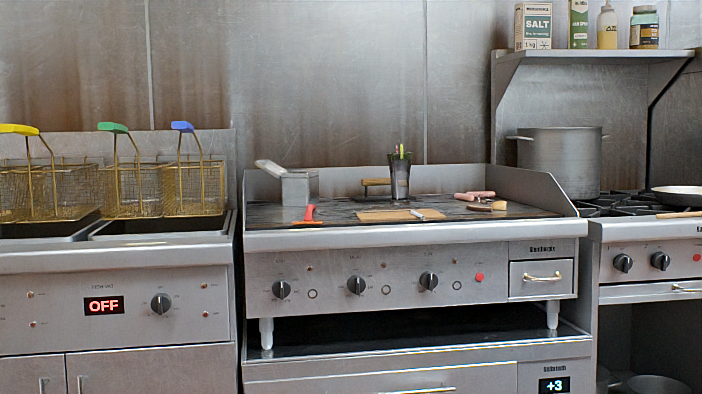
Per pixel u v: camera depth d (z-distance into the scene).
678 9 2.474
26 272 1.415
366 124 2.331
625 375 2.479
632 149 2.403
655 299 1.716
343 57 2.292
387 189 2.298
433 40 2.337
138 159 1.716
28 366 1.453
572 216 1.716
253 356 1.582
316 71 2.283
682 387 2.132
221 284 1.505
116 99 2.187
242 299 2.328
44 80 2.144
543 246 1.679
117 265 1.443
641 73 2.376
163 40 2.190
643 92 2.386
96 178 1.957
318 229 1.551
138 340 1.488
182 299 1.494
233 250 1.559
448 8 2.333
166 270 1.481
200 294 1.499
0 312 1.433
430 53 2.340
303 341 1.687
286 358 1.544
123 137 2.043
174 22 2.190
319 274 1.593
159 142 2.062
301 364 1.550
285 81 2.269
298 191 2.043
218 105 2.242
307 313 1.599
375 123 2.336
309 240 1.534
